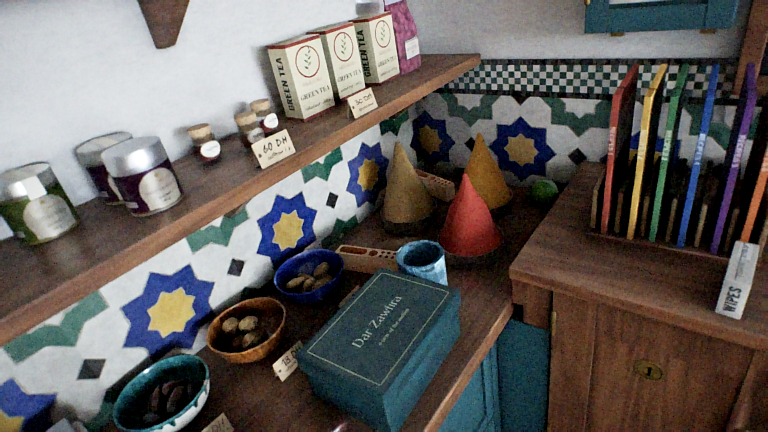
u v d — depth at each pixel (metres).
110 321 0.632
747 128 0.522
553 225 0.759
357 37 0.826
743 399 0.567
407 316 0.622
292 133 0.685
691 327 0.549
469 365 0.647
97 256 0.441
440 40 1.018
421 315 0.619
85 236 0.486
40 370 0.571
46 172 0.479
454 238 0.827
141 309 0.666
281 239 0.866
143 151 0.478
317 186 0.919
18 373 0.552
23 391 0.560
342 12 0.887
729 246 0.607
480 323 0.712
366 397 0.535
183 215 0.492
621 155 0.693
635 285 0.605
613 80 0.838
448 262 0.852
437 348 0.631
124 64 0.587
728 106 0.749
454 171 1.180
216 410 0.644
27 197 0.463
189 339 0.742
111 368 0.645
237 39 0.714
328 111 0.759
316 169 0.907
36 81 0.515
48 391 0.583
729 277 0.513
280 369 0.670
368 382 0.534
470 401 0.780
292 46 0.675
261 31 0.746
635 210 0.646
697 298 0.566
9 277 0.433
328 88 0.746
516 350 0.791
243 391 0.667
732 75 0.725
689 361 0.588
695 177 0.577
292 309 0.816
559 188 1.020
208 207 0.511
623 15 0.696
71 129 0.553
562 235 0.730
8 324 0.376
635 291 0.595
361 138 1.002
